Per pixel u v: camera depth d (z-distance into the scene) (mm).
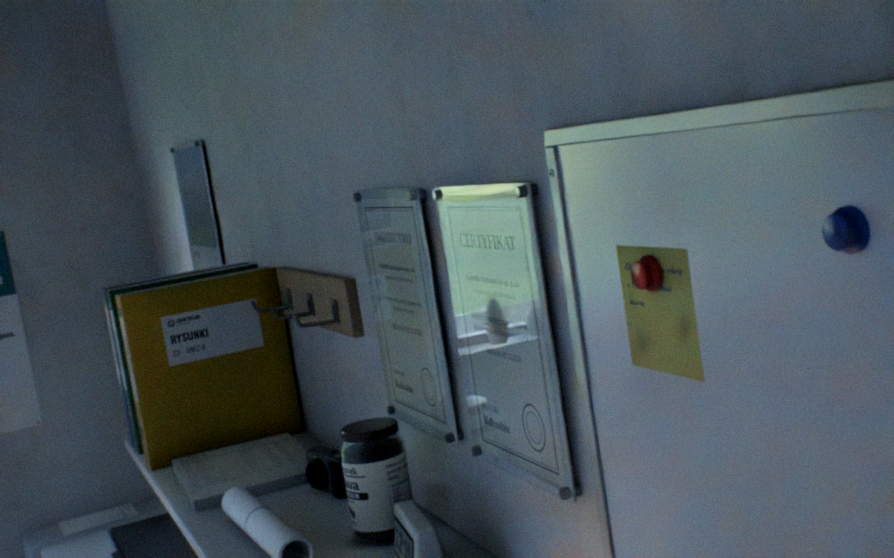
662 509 998
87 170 3567
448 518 1548
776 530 853
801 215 762
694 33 851
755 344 832
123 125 3600
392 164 1494
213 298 2109
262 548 1525
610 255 997
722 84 832
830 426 776
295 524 1646
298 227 1986
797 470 817
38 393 3550
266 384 2157
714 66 837
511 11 1110
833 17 721
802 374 791
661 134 892
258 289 2142
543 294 1131
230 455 2026
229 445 2134
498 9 1134
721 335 868
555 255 1118
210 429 2118
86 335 3592
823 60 735
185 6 2496
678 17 866
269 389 2160
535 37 1075
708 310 878
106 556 3171
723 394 881
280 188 2049
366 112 1550
